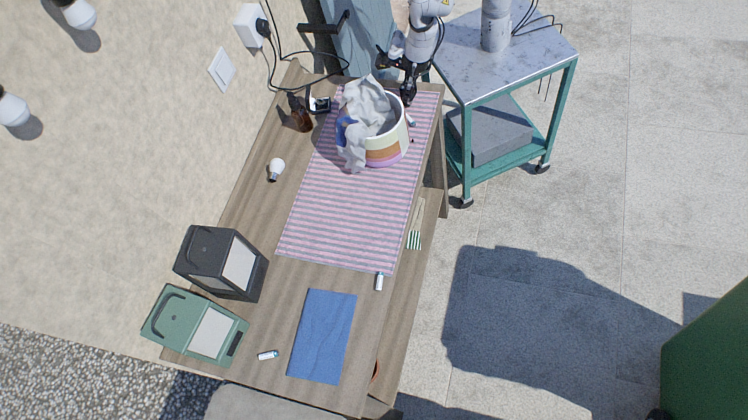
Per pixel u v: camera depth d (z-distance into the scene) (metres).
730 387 1.128
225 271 1.020
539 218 2.033
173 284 1.088
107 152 0.848
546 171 2.132
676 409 1.446
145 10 0.877
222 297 1.169
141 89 0.901
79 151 0.792
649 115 2.169
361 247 1.181
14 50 0.662
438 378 1.806
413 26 1.073
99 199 0.848
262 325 1.134
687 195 1.959
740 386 1.081
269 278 1.190
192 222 1.120
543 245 1.974
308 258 1.194
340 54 1.597
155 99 0.940
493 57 1.529
